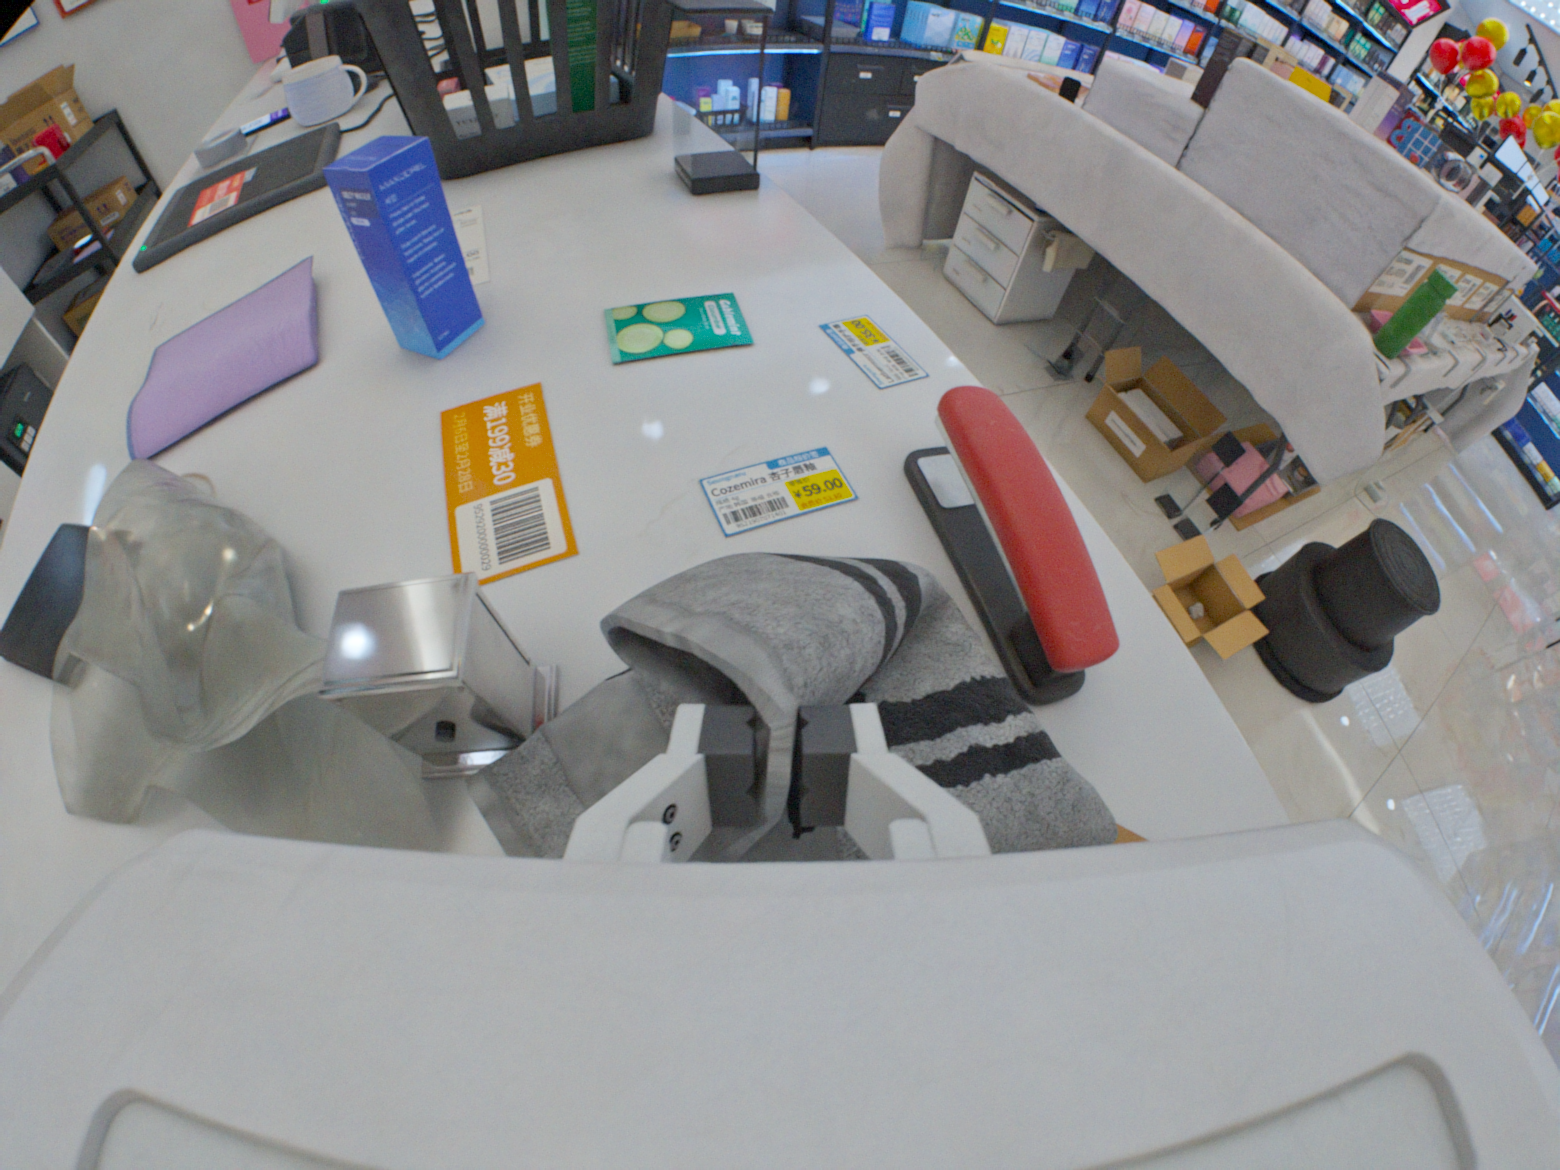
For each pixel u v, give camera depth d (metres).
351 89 0.460
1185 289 1.134
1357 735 1.406
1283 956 0.055
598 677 0.234
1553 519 2.513
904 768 0.096
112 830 0.169
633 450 0.280
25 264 0.805
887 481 0.293
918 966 0.056
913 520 0.286
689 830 0.099
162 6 0.640
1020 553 0.226
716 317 0.324
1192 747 0.260
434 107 0.315
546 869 0.064
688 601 0.152
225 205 0.342
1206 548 1.374
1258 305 0.999
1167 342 2.020
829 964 0.056
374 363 0.288
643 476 0.275
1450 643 1.666
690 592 0.160
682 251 0.359
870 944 0.058
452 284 0.268
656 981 0.053
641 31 0.336
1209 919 0.060
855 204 2.096
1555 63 1.606
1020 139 1.268
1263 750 1.331
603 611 0.245
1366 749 1.393
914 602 0.190
